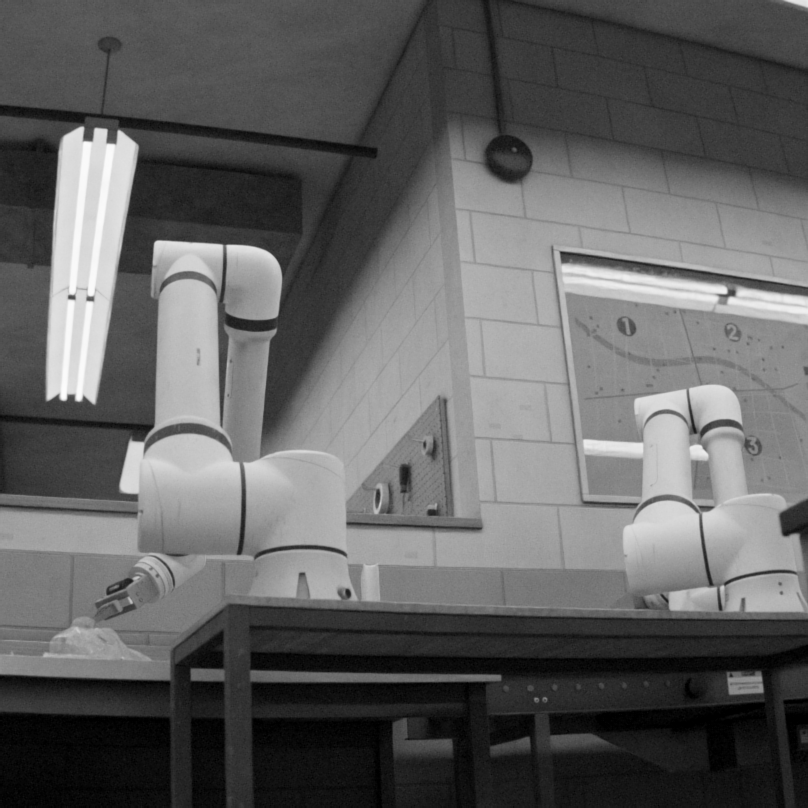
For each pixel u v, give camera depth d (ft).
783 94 14.335
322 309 17.468
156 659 8.938
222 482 5.915
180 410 6.301
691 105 13.623
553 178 12.397
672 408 9.158
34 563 9.047
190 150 15.933
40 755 8.470
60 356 17.883
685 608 8.141
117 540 9.351
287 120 15.424
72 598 9.041
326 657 6.559
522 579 10.395
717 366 12.109
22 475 28.687
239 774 4.880
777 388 12.274
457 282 11.589
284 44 13.900
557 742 9.879
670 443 8.666
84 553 9.217
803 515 4.075
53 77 14.113
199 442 6.079
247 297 7.377
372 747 9.351
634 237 12.441
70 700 6.500
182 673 6.165
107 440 26.616
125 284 19.534
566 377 11.415
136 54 13.848
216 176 16.058
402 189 13.740
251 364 7.596
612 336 11.801
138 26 13.349
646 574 7.520
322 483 6.058
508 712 7.903
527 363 11.330
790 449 12.003
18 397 23.906
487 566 10.336
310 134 15.769
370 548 10.046
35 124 15.026
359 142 16.001
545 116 12.733
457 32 12.830
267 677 6.800
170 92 14.643
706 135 13.494
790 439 12.057
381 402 13.963
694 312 12.299
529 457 10.919
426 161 12.885
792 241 13.266
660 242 12.539
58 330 16.897
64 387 18.734
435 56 12.832
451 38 12.760
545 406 11.201
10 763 8.368
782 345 12.546
